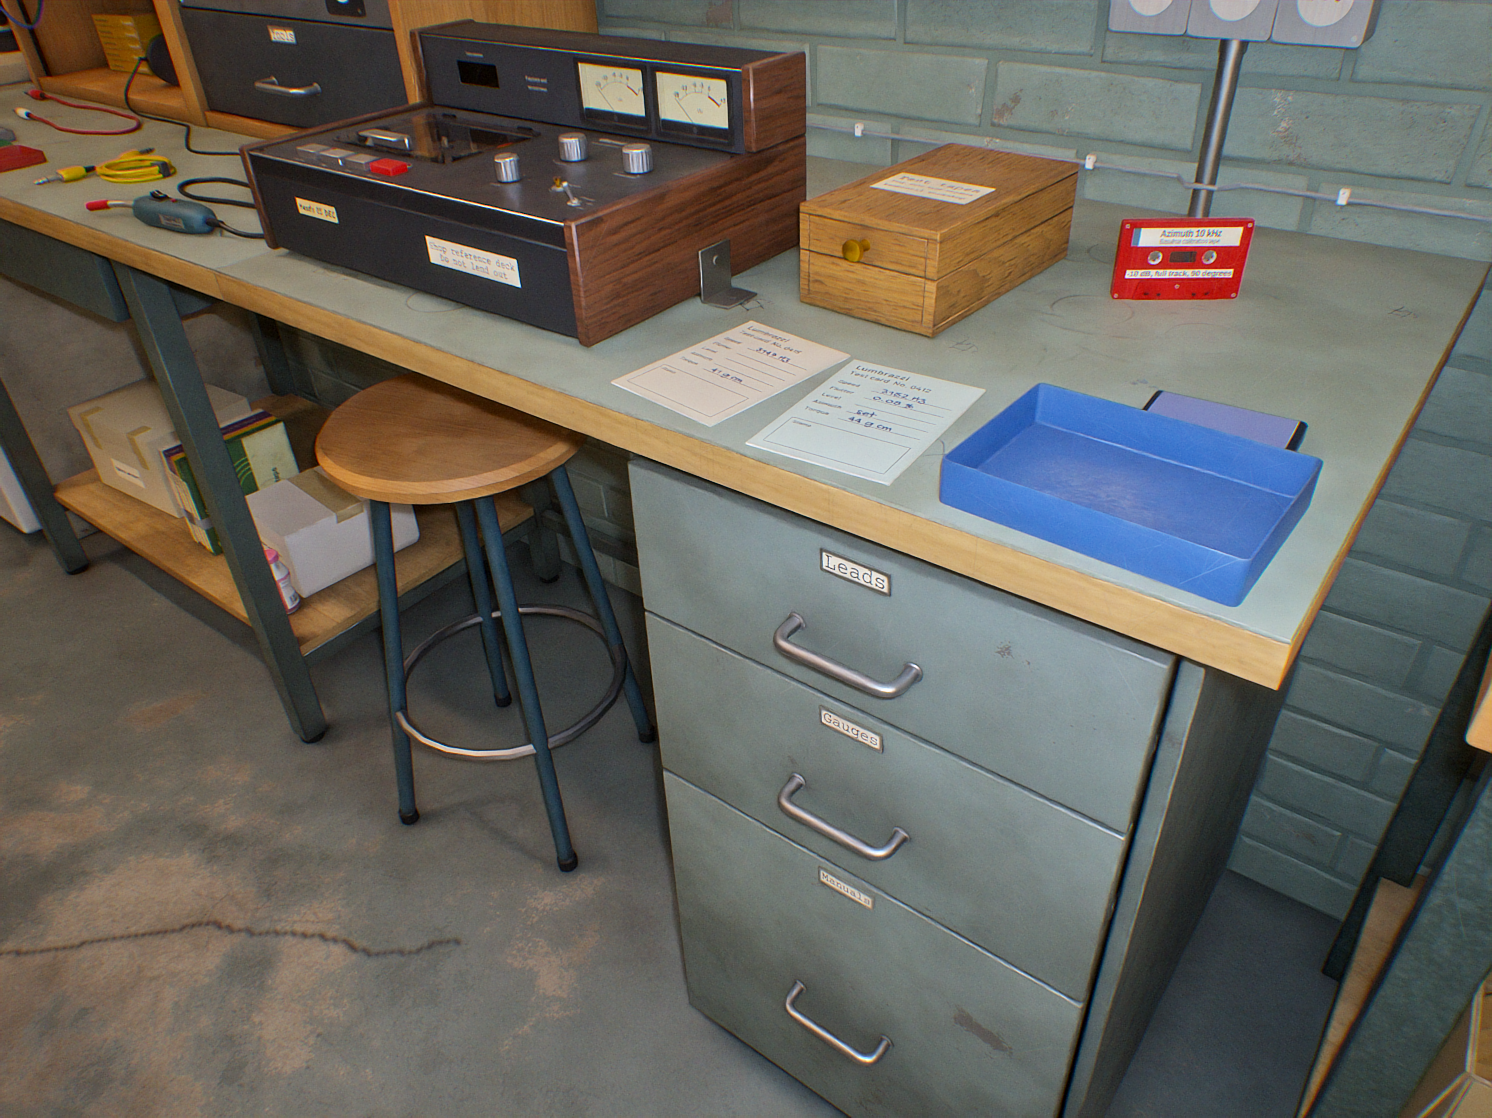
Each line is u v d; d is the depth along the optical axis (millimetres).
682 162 894
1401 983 623
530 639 1886
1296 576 555
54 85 1750
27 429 2061
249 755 1671
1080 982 759
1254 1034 1236
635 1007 1292
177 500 1911
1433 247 943
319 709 1671
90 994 1332
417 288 917
